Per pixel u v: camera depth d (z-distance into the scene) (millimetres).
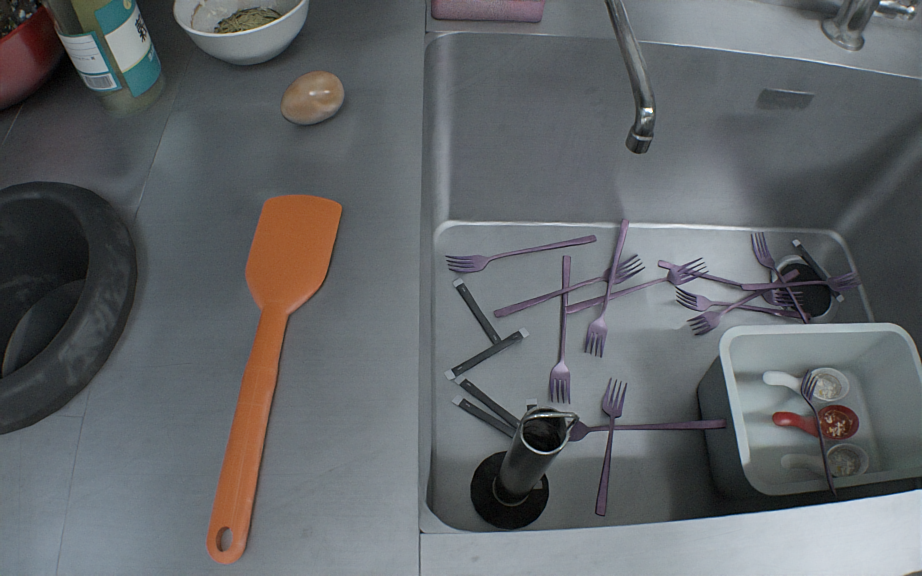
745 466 552
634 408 693
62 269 484
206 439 354
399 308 405
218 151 465
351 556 327
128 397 363
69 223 422
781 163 712
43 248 454
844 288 779
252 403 357
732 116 645
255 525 331
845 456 663
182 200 440
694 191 762
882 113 629
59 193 403
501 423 665
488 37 555
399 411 370
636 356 725
